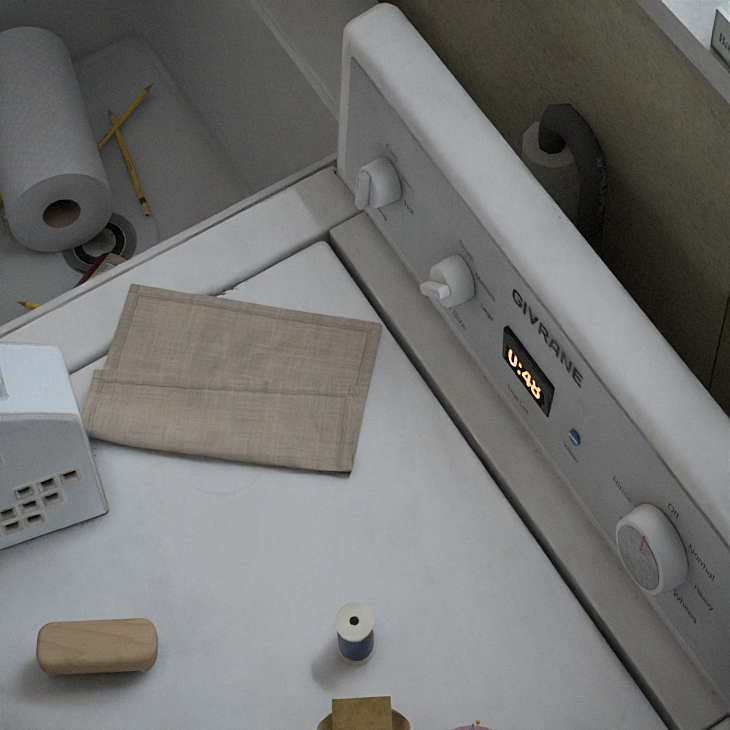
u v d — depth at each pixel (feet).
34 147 6.450
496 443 4.809
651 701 4.454
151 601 4.580
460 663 4.457
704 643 4.328
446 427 4.835
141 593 4.593
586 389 4.385
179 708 4.417
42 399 4.326
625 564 4.369
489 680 4.429
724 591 4.139
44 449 4.388
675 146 4.720
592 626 4.504
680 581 4.264
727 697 4.326
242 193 6.822
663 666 4.441
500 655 4.465
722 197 4.610
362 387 4.909
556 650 4.467
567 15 4.957
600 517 4.586
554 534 4.653
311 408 4.872
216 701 4.424
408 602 4.553
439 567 4.605
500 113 5.682
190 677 4.461
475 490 4.725
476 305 4.782
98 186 6.493
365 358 4.961
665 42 4.527
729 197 4.577
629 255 5.272
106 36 7.208
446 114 4.707
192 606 4.568
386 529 4.670
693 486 4.107
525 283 4.476
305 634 4.514
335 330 5.016
